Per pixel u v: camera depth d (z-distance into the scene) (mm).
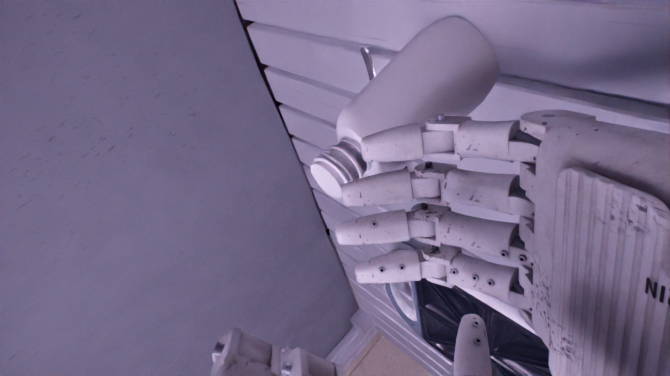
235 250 547
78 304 417
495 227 146
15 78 310
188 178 455
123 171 401
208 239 504
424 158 350
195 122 438
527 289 135
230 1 410
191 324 546
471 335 150
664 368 78
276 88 471
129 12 347
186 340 552
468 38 225
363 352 1225
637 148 86
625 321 85
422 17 254
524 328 340
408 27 267
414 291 465
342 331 878
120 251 428
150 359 517
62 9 312
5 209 342
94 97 355
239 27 429
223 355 93
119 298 447
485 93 229
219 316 582
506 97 247
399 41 281
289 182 569
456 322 452
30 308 385
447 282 170
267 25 416
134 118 389
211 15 401
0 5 287
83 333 432
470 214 355
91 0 323
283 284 666
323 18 325
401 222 167
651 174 79
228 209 509
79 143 362
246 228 544
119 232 420
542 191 112
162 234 456
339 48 336
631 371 86
